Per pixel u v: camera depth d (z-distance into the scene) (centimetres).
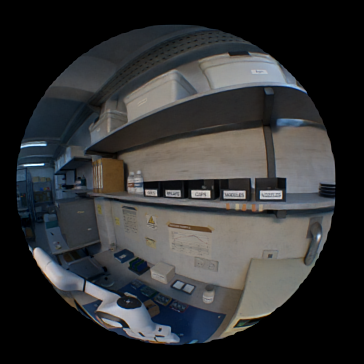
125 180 120.1
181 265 81.9
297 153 48.6
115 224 122.4
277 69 23.5
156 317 44.1
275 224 51.1
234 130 66.7
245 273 58.6
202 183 64.1
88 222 127.0
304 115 34.7
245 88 31.6
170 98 50.1
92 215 132.0
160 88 51.7
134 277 78.5
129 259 101.7
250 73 31.1
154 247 94.2
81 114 123.3
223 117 55.5
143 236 100.1
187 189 55.9
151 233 94.8
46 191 415.3
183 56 78.3
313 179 43.6
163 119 57.8
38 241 207.9
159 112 50.6
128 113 65.0
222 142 71.1
